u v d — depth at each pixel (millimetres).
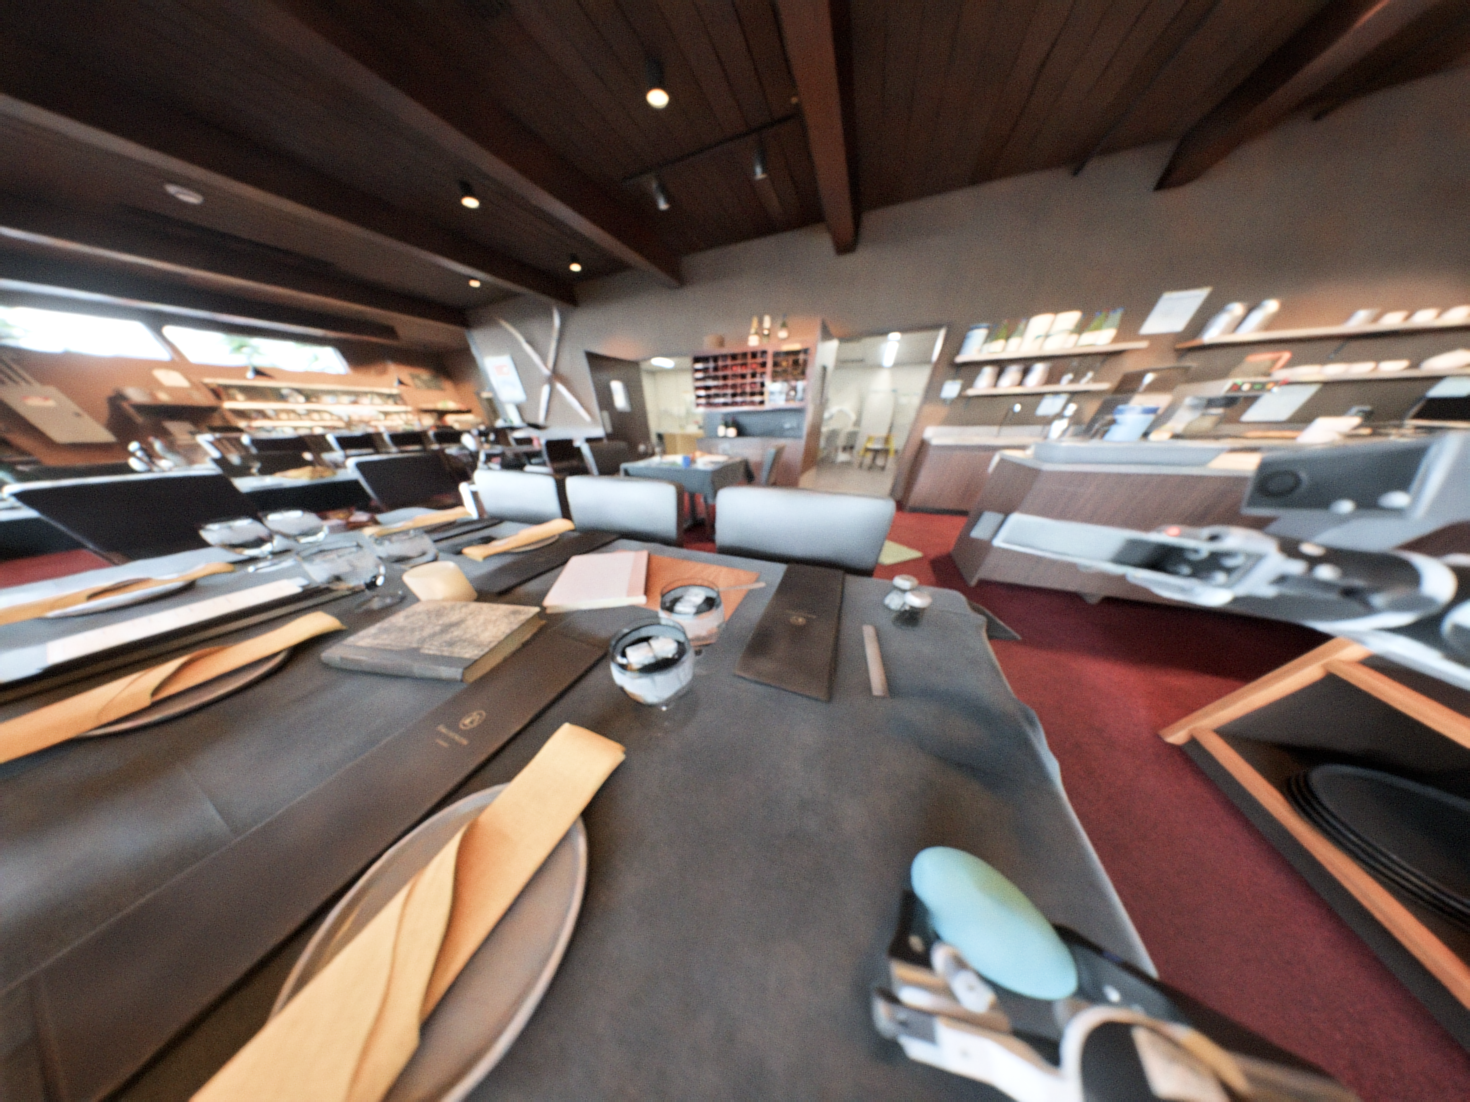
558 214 2068
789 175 2078
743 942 198
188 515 1373
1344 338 2007
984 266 2396
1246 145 1783
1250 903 609
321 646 475
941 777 287
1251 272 1998
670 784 286
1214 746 805
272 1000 182
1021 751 308
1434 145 1609
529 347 4263
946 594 581
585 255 3021
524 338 4279
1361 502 139
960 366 2773
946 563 2037
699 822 258
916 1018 128
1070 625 1418
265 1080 142
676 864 234
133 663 443
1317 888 623
